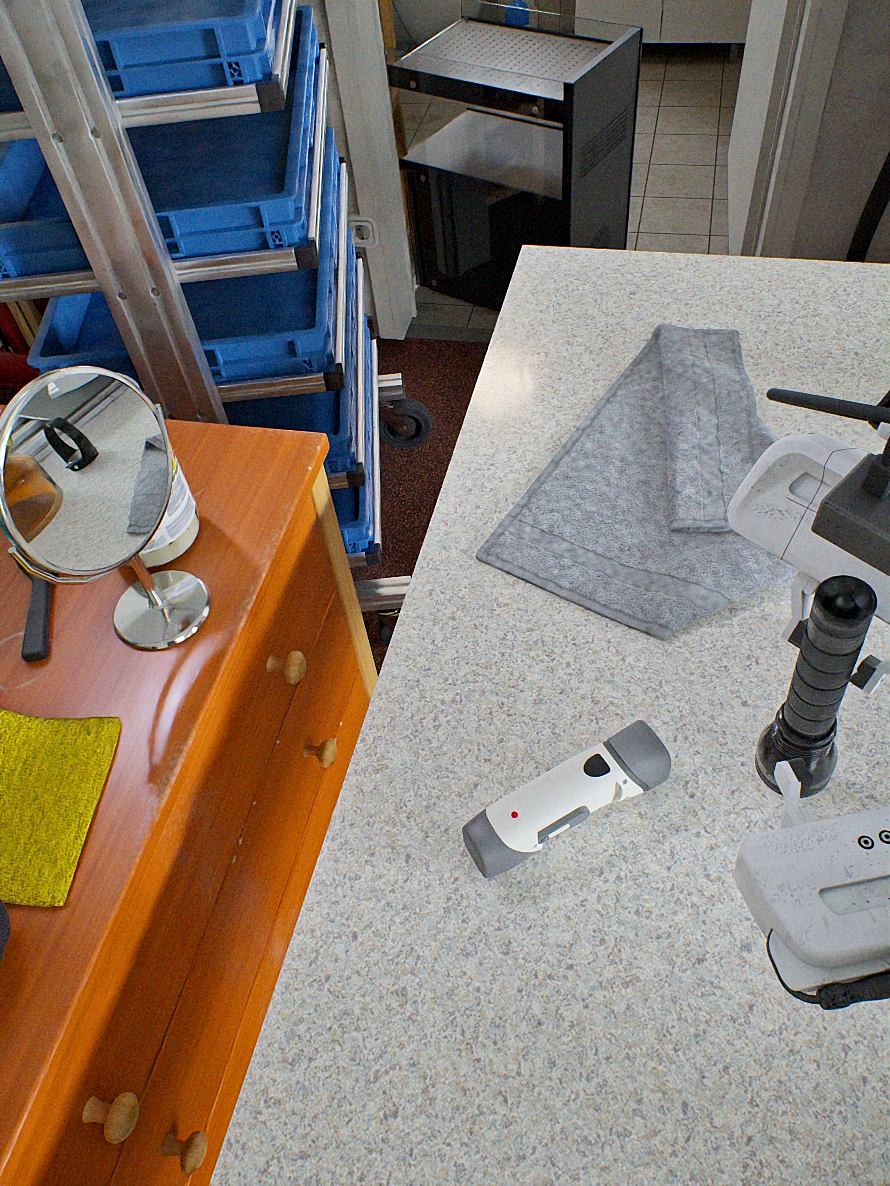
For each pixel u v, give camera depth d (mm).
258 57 925
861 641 526
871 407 388
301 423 1456
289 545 917
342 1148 587
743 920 656
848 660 535
